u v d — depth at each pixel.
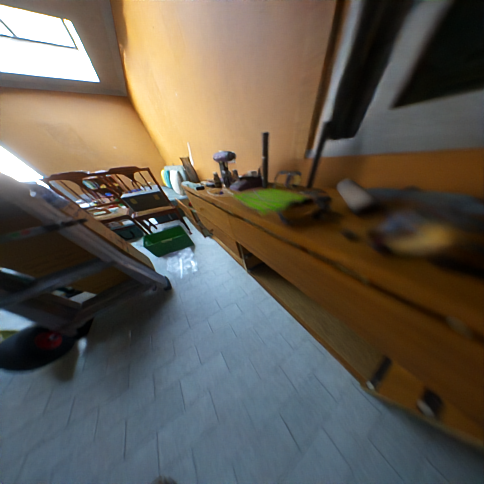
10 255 0.582
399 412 0.431
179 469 0.382
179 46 0.755
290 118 0.511
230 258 1.169
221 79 0.658
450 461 0.359
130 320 0.770
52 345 0.622
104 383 0.551
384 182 0.405
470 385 0.158
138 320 0.766
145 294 0.918
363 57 0.376
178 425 0.447
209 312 0.770
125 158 3.034
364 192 0.299
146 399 0.503
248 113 0.646
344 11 0.300
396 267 0.164
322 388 0.489
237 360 0.577
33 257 0.629
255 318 0.719
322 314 0.672
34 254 0.626
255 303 0.793
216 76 0.671
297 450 0.391
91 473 0.389
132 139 2.901
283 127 0.551
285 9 0.367
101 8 1.164
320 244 0.218
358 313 0.242
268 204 0.406
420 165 0.336
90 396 0.522
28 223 0.563
